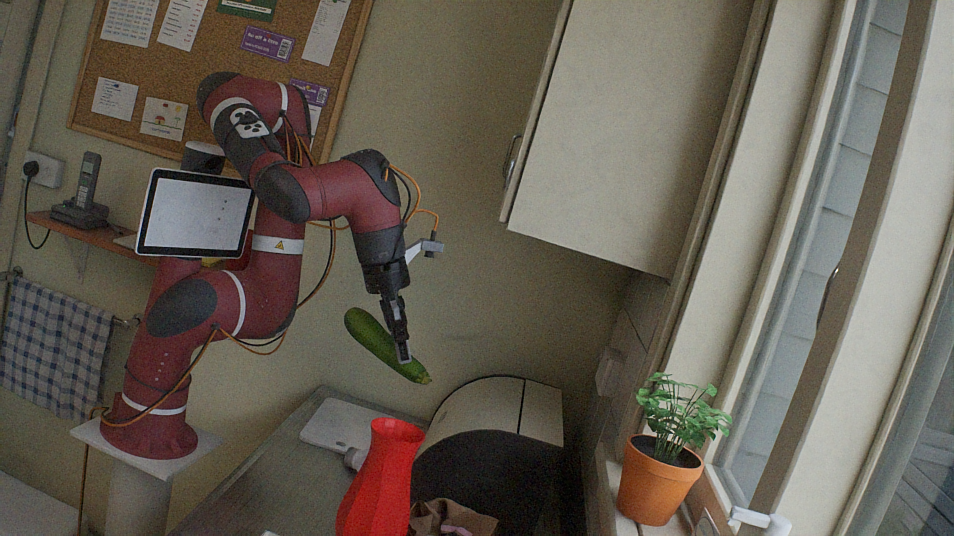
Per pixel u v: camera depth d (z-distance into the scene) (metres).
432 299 1.758
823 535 0.634
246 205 1.485
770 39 1.046
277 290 1.489
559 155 1.230
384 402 1.801
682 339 1.114
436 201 1.728
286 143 1.455
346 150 1.733
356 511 1.070
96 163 1.689
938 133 0.580
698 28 1.181
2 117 1.756
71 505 1.939
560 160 1.231
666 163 1.215
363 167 1.187
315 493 1.290
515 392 1.599
